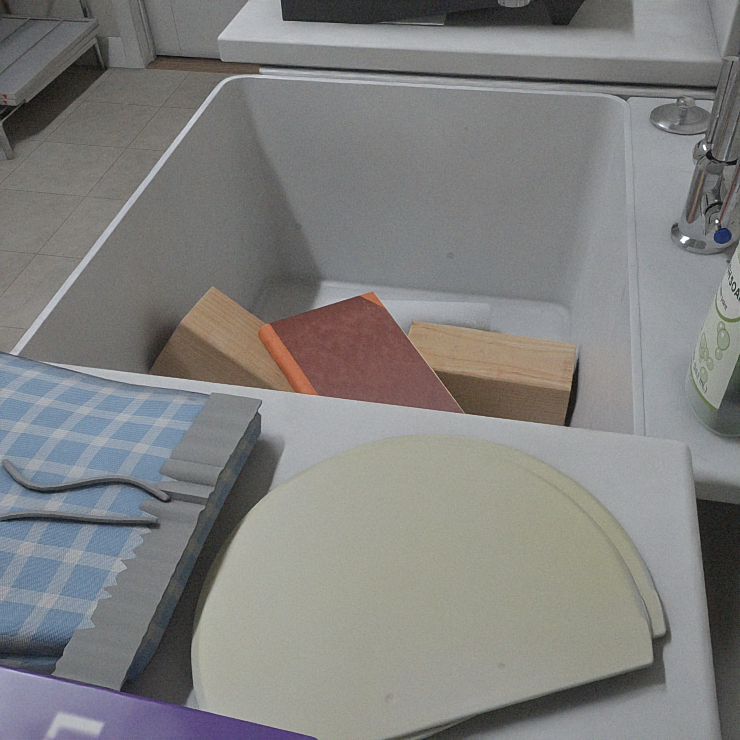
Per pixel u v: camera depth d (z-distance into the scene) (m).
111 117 2.861
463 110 1.004
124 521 0.362
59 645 0.327
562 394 0.924
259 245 1.179
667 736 0.320
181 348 0.850
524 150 1.022
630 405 0.609
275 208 1.154
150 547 0.356
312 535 0.381
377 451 0.418
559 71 0.967
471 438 0.430
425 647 0.339
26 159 2.662
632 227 0.762
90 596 0.339
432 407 0.902
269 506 0.395
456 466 0.409
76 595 0.340
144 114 2.870
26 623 0.332
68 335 0.730
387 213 1.122
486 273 1.153
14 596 0.342
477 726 0.325
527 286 1.153
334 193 1.118
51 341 0.706
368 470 0.409
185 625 0.361
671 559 0.377
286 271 1.224
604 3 1.060
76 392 0.442
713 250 0.725
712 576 0.775
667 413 0.590
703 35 0.974
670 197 0.796
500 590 0.357
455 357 0.962
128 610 0.334
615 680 0.337
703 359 0.561
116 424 0.417
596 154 1.003
